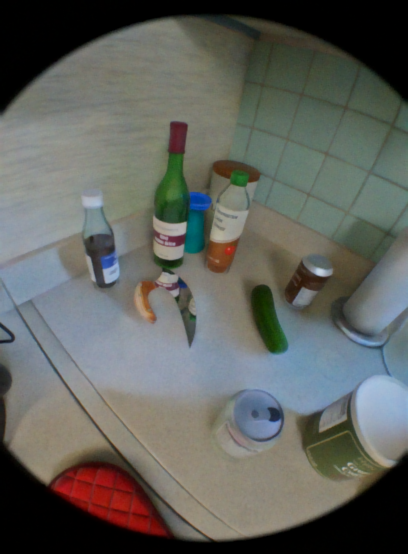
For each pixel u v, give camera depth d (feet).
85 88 1.003
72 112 1.030
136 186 1.621
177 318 1.454
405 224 1.559
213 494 0.835
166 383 1.151
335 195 1.803
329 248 1.983
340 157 1.648
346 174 1.678
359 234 1.816
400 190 1.486
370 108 1.362
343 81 1.376
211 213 2.071
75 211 1.361
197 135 1.787
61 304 1.375
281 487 0.881
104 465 0.804
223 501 0.819
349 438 0.749
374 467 0.673
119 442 0.921
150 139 1.485
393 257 1.279
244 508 0.806
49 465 0.786
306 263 1.472
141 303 1.405
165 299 1.550
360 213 1.740
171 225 1.493
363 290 1.503
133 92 1.204
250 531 0.732
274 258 2.124
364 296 1.486
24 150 0.960
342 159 1.646
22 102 0.817
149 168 1.619
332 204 1.851
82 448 0.871
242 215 1.462
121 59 1.033
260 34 1.502
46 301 1.368
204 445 0.973
